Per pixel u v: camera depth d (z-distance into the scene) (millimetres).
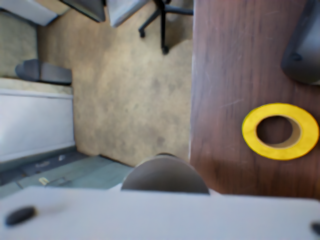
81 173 1045
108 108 1417
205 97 185
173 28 969
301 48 97
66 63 1837
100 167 1155
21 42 2168
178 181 75
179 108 983
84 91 1642
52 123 1611
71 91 1768
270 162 151
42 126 1527
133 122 1237
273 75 145
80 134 1756
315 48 91
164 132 1065
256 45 151
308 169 135
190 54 915
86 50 1565
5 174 1174
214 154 183
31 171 1212
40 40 2261
